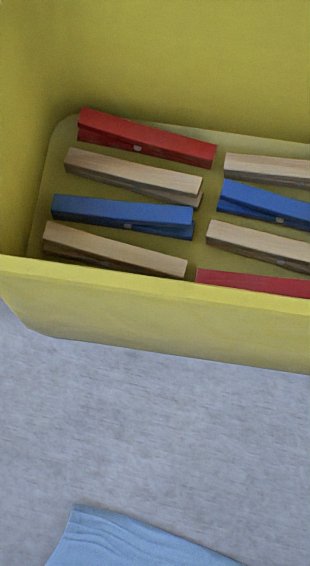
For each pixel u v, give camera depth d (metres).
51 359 0.583
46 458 0.566
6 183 0.543
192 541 0.552
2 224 0.544
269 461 0.566
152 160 0.619
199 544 0.552
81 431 0.570
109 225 0.600
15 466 0.564
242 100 0.592
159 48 0.565
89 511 0.550
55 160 0.618
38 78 0.577
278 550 0.551
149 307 0.495
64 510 0.557
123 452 0.567
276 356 0.547
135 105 0.611
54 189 0.613
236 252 0.598
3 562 0.548
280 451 0.568
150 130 0.608
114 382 0.579
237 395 0.577
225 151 0.621
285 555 0.550
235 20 0.538
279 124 0.606
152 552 0.548
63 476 0.563
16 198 0.564
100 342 0.577
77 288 0.483
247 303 0.456
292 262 0.587
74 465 0.565
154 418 0.573
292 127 0.607
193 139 0.609
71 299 0.503
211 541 0.552
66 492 0.560
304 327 0.487
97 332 0.557
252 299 0.457
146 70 0.582
